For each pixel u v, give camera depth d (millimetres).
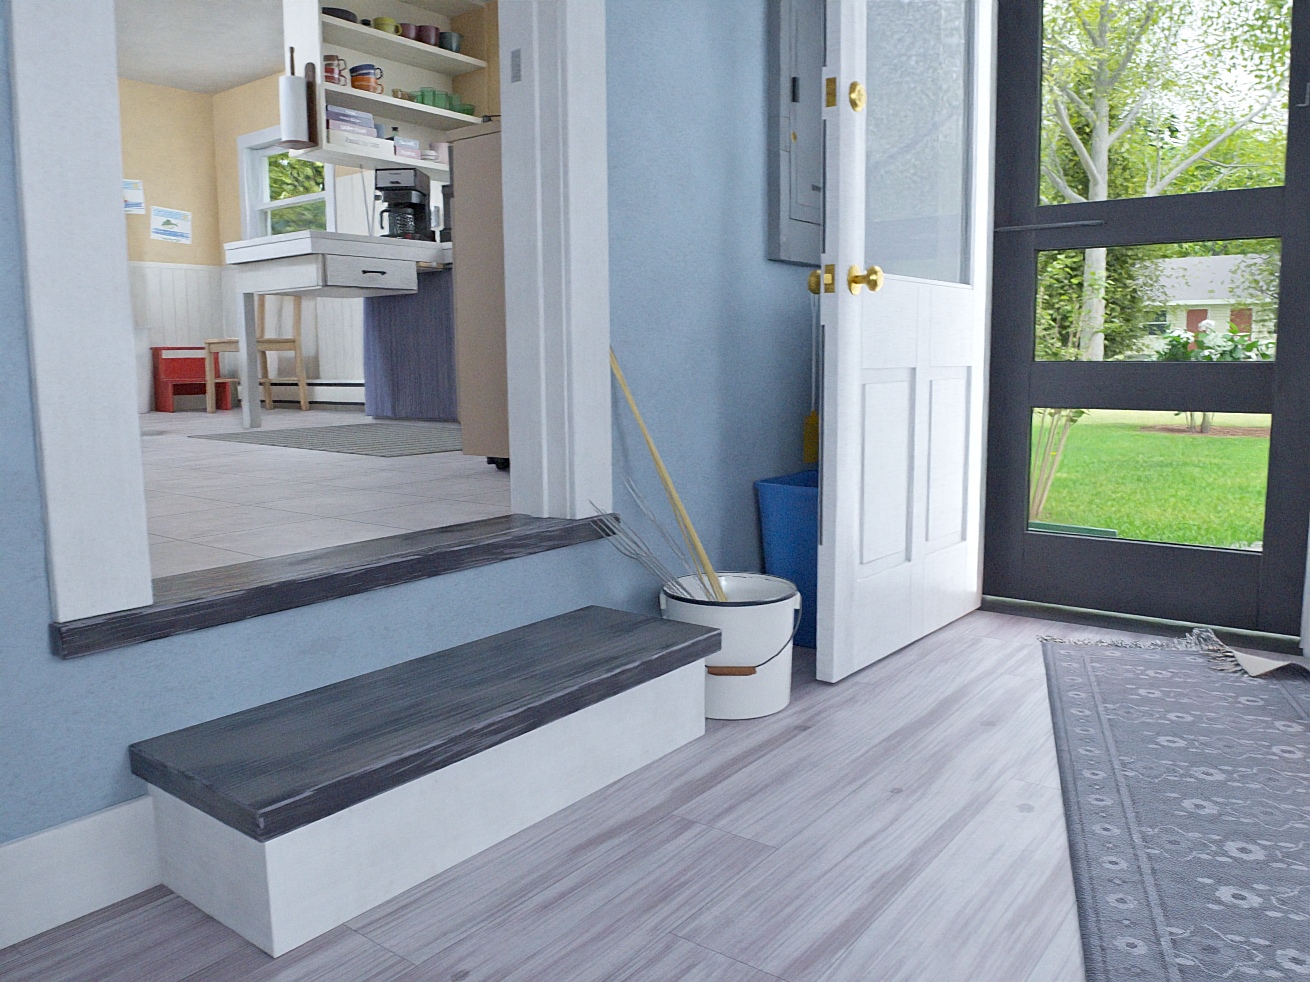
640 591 2118
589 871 1339
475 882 1312
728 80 2240
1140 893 1248
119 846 1253
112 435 1210
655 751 1711
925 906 1240
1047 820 1465
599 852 1391
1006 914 1218
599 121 1877
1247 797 1513
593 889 1293
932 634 2465
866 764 1683
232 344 5918
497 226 2621
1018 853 1369
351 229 5967
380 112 4852
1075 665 2186
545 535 1820
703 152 2184
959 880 1301
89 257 1172
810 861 1359
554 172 1840
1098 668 2162
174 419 5514
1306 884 1255
